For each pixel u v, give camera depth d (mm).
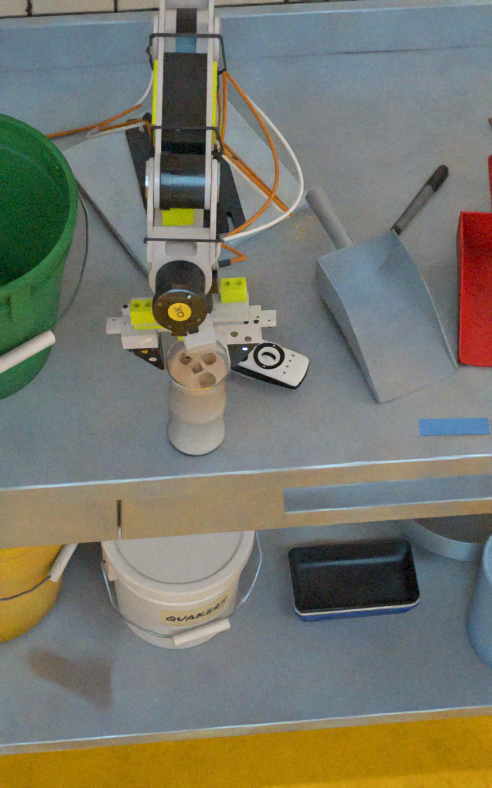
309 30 2972
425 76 2994
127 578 3090
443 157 2905
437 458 2612
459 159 2904
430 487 2714
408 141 2920
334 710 3194
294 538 3371
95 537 2740
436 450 2618
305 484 2621
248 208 2820
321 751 3377
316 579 3303
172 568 3107
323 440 2620
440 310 2747
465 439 2629
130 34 2941
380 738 3394
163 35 2384
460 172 2890
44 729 3158
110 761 3353
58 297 2592
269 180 2850
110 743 3169
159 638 3220
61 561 3133
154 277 2352
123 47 2958
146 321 2444
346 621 3285
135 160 2849
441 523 3380
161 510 2708
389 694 3213
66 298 2736
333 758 3370
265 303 2744
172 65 2377
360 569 3316
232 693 3204
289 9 2948
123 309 2483
